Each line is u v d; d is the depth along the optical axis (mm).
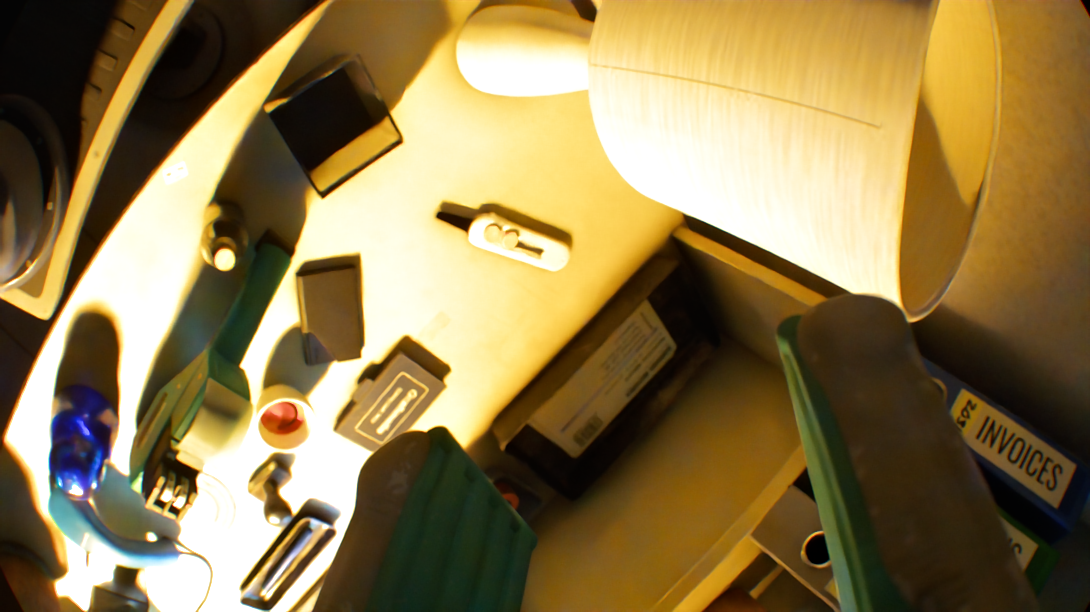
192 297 408
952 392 393
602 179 606
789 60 157
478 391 635
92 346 358
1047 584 363
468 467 66
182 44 554
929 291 219
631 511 729
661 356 788
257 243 422
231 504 504
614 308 675
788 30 156
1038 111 214
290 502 549
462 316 581
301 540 563
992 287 360
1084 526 365
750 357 780
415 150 476
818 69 149
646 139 235
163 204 361
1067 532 258
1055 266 275
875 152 140
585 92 546
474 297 579
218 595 533
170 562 442
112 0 208
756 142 181
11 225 167
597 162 593
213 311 424
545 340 659
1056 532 276
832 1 142
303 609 603
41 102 202
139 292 374
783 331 51
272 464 509
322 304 476
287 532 552
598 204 618
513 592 64
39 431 336
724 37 178
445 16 433
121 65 234
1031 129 228
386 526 53
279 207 426
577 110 550
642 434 796
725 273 658
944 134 233
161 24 240
